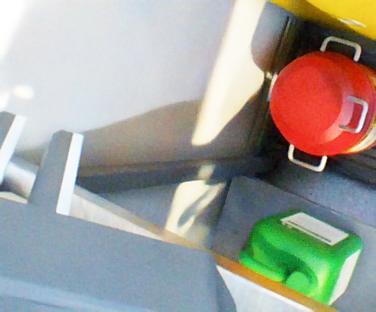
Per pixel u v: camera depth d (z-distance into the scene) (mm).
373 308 1248
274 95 1203
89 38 863
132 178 972
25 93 780
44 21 775
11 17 725
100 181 895
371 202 1476
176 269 129
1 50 725
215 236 1402
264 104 1498
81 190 734
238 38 1286
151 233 665
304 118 1168
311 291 1046
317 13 1297
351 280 1272
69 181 158
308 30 1593
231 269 631
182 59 1107
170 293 122
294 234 1115
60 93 840
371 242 1266
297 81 1183
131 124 1019
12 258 109
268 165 1516
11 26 728
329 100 1154
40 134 827
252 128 1488
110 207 706
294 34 1519
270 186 1367
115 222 683
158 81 1056
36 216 122
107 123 958
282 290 616
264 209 1365
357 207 1488
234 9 1233
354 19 1188
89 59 876
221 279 142
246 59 1350
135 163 1063
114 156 1000
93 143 939
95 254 121
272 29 1431
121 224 680
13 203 121
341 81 1153
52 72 815
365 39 1533
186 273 129
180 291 124
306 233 1146
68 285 110
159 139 1113
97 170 903
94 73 895
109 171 919
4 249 110
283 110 1187
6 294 104
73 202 709
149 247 131
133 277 120
